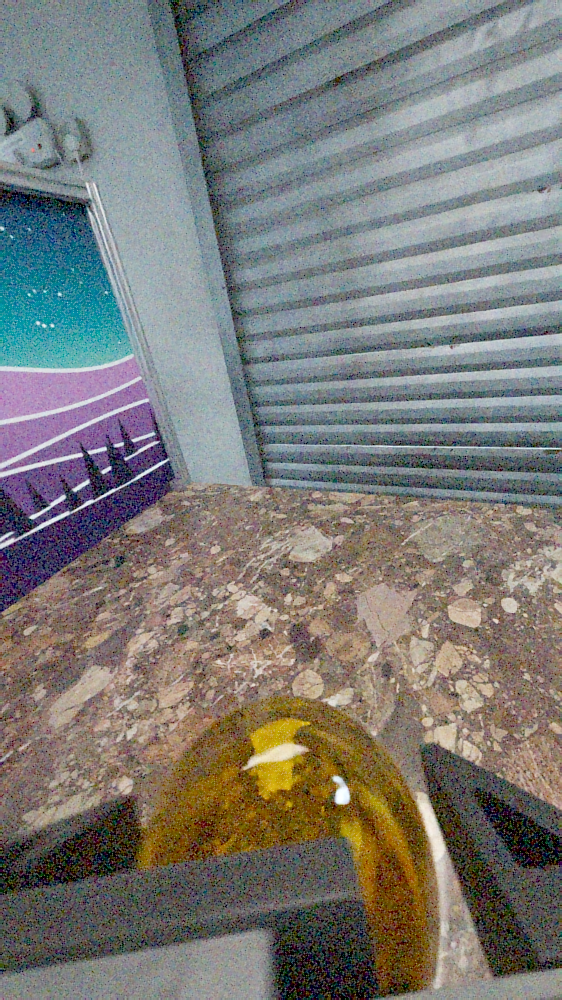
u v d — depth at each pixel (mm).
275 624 518
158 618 565
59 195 640
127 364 829
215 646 500
